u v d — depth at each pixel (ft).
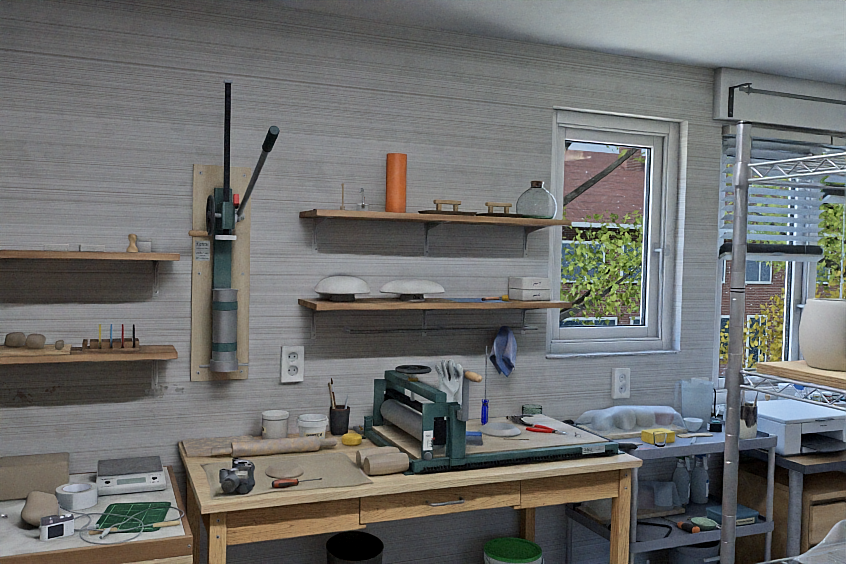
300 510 7.051
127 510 7.154
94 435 8.425
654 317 11.654
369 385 9.635
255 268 9.023
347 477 7.478
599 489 8.332
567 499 8.177
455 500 7.655
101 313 8.399
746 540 11.070
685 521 10.148
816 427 10.377
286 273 9.168
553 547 10.800
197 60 8.671
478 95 10.044
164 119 8.562
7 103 7.963
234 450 8.057
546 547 10.755
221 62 8.773
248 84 8.900
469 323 10.138
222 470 6.910
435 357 9.969
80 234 8.284
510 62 10.204
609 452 8.510
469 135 10.019
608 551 11.170
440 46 9.807
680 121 11.485
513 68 10.226
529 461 8.116
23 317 8.106
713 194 11.636
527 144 10.358
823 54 10.590
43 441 8.232
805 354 4.390
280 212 9.108
